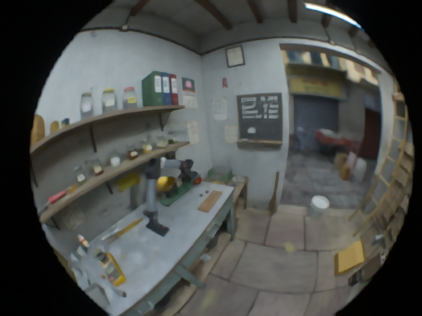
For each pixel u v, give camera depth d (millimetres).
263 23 701
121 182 662
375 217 497
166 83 723
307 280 501
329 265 520
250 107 1274
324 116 3237
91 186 328
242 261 968
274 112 1170
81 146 361
